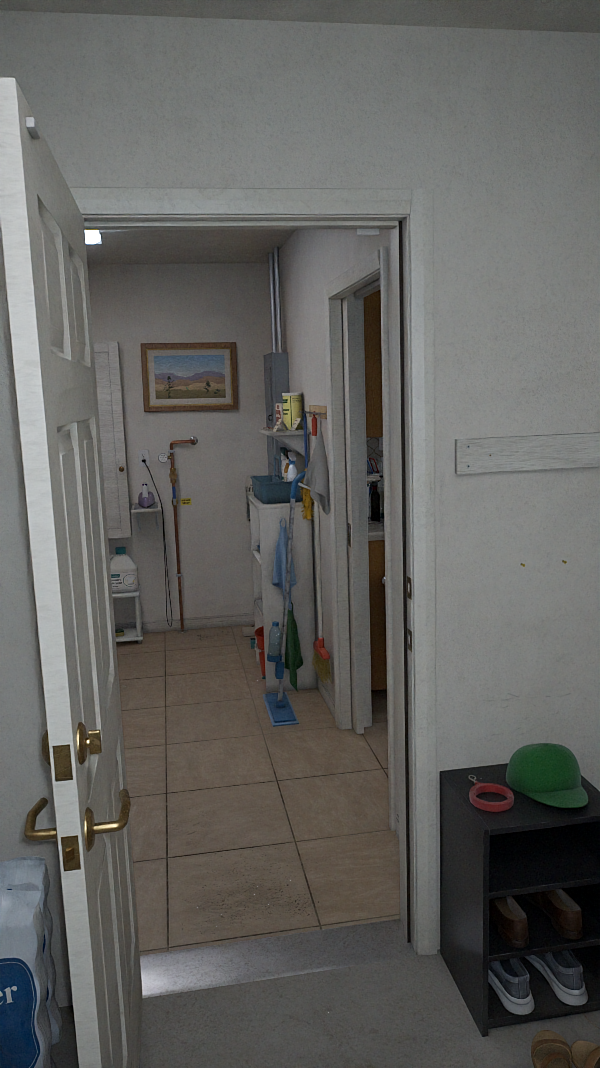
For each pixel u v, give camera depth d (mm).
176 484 5235
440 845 2167
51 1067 1816
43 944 1899
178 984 2140
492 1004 1980
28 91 1725
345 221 1918
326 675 3772
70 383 1360
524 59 1889
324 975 2161
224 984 2139
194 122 1791
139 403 5113
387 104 1854
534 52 1890
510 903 2046
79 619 1312
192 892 2542
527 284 1978
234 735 3699
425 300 1925
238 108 1801
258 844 2799
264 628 4148
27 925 1734
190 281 5044
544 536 2095
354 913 2412
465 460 2004
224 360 5144
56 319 1254
